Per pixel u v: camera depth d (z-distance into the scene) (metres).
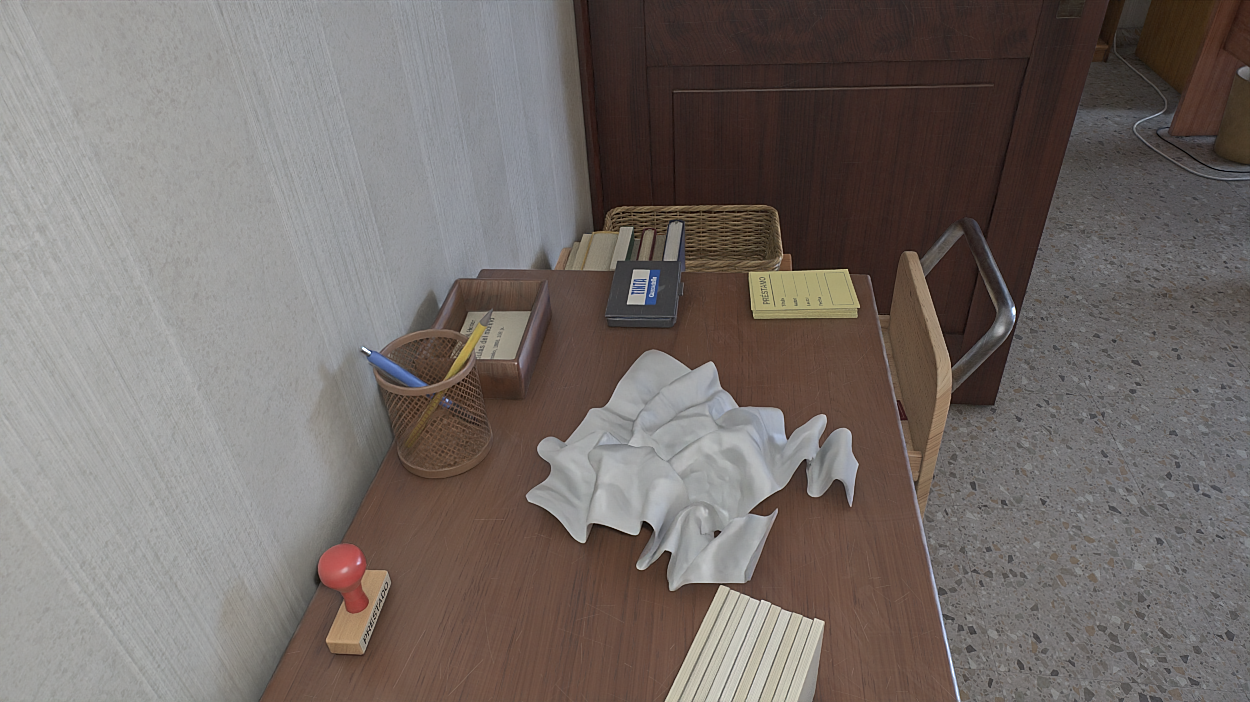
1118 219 2.758
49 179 0.385
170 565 0.475
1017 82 1.591
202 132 0.491
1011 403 2.060
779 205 1.802
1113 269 2.518
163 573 0.469
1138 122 3.359
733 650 0.463
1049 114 1.609
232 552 0.533
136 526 0.447
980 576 1.654
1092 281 2.473
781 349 0.807
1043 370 2.155
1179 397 2.042
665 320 0.842
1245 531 1.706
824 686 0.522
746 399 0.750
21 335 0.372
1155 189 2.909
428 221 0.848
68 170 0.395
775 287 0.878
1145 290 2.418
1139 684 1.456
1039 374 2.143
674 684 0.448
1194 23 3.494
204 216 0.495
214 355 0.508
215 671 0.520
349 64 0.670
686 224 1.656
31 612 0.383
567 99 1.498
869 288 0.885
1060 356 2.197
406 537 0.642
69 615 0.404
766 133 1.709
